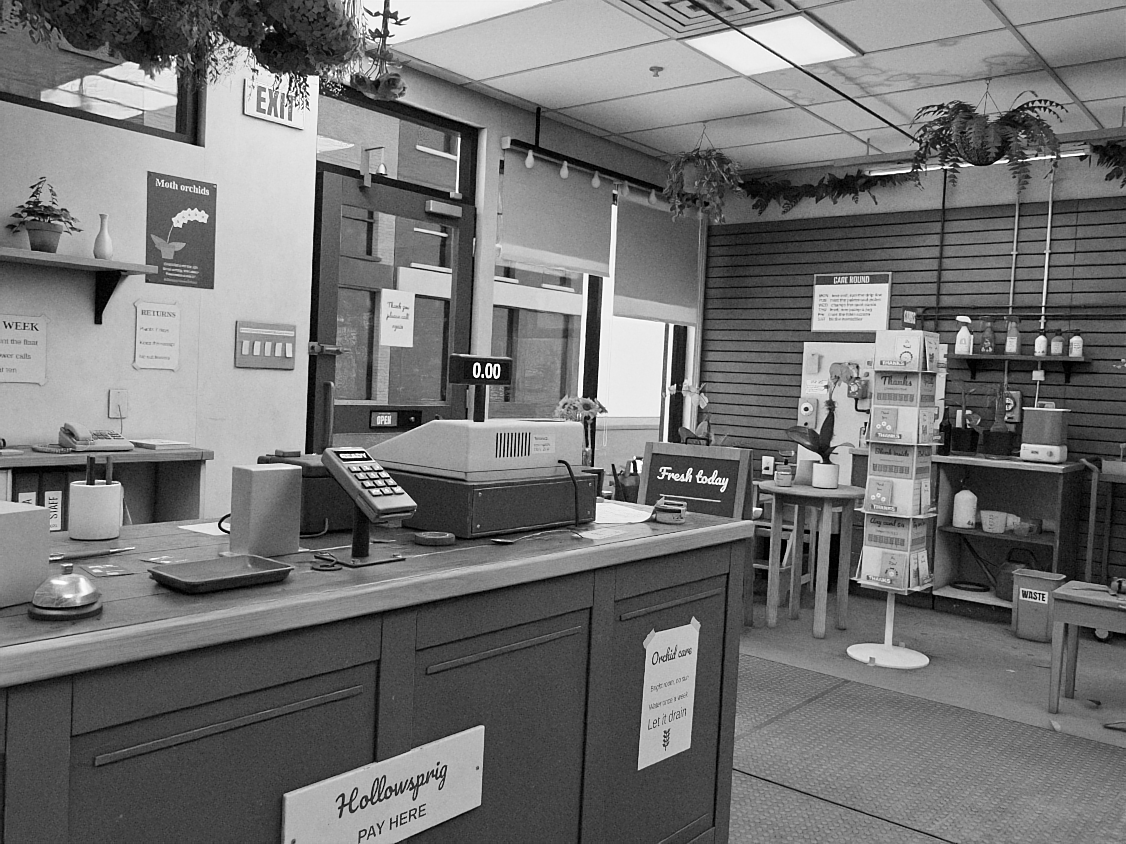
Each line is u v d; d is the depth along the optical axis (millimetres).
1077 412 5515
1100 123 5207
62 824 1118
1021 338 5697
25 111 3464
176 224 3926
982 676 4313
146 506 3890
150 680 1191
